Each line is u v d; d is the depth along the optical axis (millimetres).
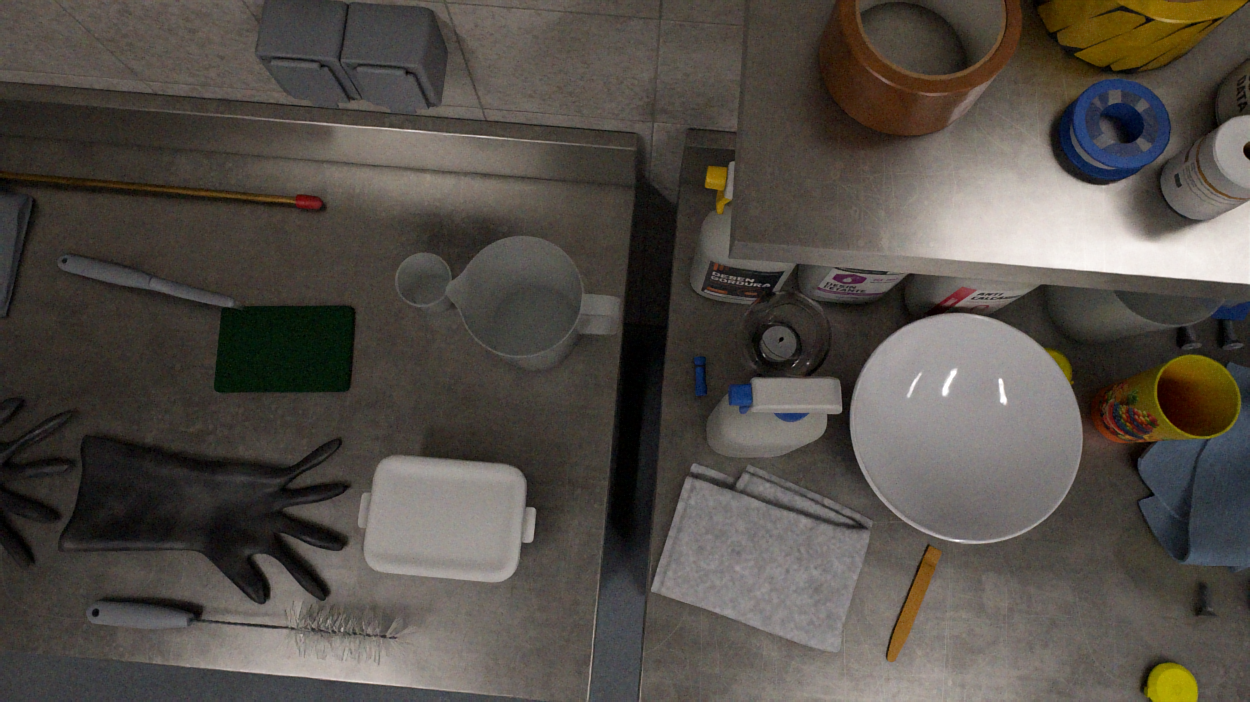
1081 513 894
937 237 472
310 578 892
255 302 963
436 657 887
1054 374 845
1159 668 854
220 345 945
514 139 894
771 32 498
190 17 754
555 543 909
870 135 485
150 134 964
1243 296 488
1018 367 869
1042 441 858
